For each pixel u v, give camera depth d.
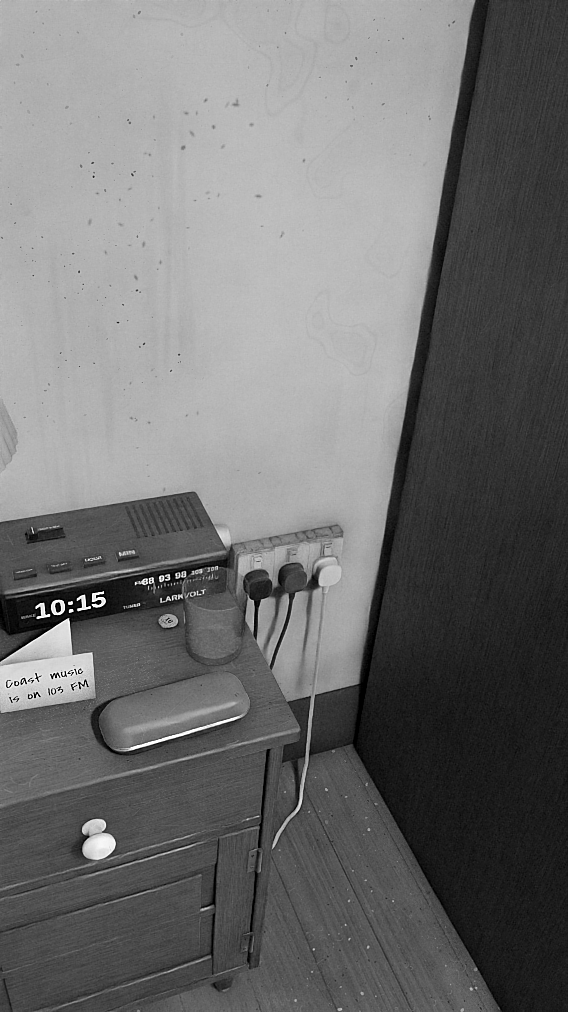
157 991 1.210
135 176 0.992
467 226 1.103
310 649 1.566
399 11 0.992
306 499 1.362
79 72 0.909
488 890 1.322
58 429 1.138
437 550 1.306
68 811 0.919
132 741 0.897
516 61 0.964
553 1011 1.202
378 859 1.545
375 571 1.512
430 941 1.429
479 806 1.309
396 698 1.520
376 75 1.025
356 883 1.505
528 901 1.220
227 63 0.958
